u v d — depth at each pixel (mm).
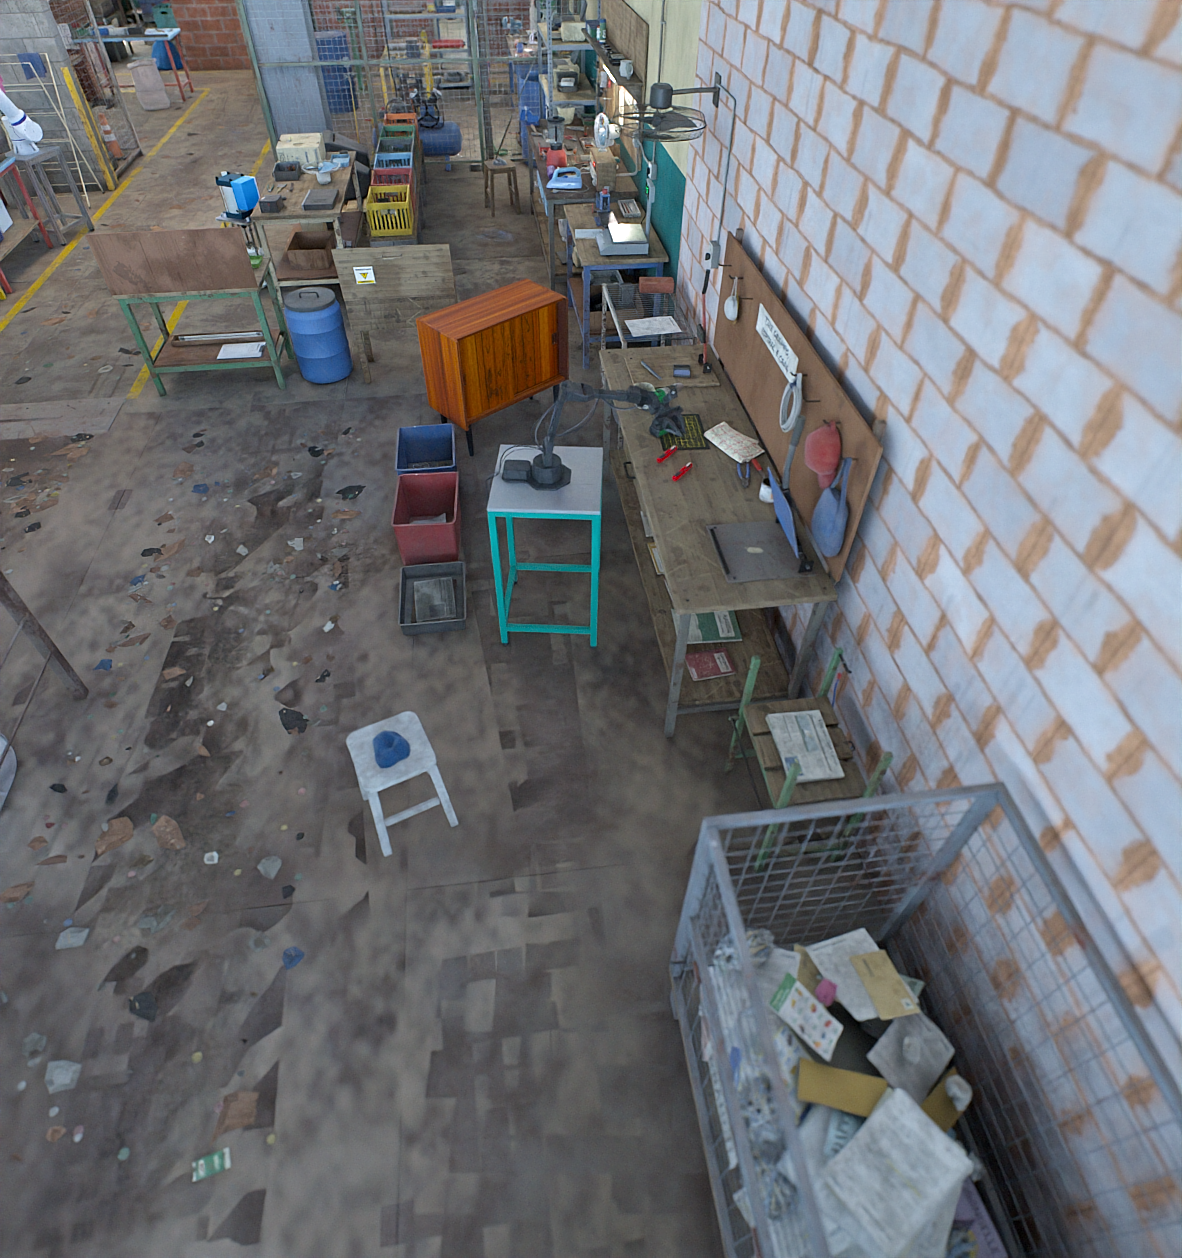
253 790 3254
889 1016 2192
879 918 2894
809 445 2797
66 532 4415
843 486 2685
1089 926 1815
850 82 2580
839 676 2837
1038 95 1735
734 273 3742
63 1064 2526
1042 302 1785
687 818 3182
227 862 3028
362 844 3088
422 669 3725
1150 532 1544
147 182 8689
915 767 2575
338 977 2731
